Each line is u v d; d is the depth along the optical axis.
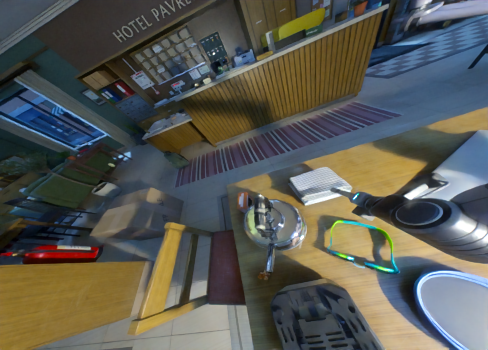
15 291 0.699
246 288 0.429
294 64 1.699
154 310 0.463
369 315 0.318
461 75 1.736
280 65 1.675
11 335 0.641
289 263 0.436
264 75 1.738
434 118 1.432
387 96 1.940
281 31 2.028
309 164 0.685
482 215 0.115
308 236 0.470
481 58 1.831
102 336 1.072
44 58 2.727
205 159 2.414
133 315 1.050
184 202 1.829
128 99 3.216
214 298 0.644
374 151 0.613
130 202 1.396
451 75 1.798
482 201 0.120
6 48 2.540
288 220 0.422
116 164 3.316
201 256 1.248
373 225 0.431
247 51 2.860
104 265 1.036
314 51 1.611
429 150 0.534
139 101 3.285
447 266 0.329
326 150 1.626
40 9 2.199
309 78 1.846
